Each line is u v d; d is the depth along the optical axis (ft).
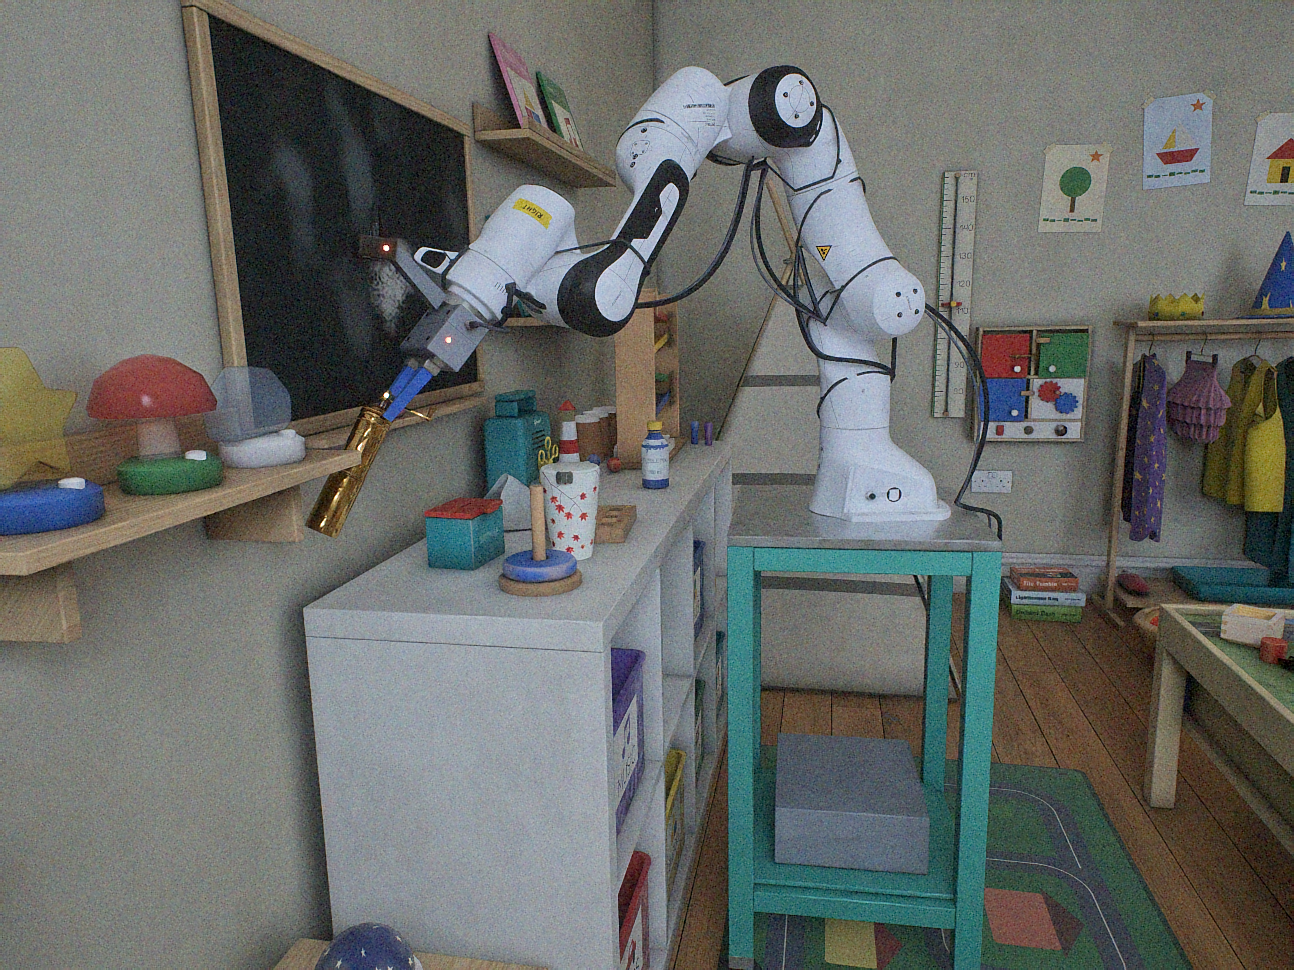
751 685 4.455
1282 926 5.410
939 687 5.494
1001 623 10.495
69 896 2.698
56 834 2.647
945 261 10.899
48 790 2.615
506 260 3.556
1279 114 9.993
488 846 3.740
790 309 9.382
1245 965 5.100
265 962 3.650
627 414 6.670
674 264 11.584
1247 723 5.169
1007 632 10.207
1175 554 11.084
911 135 10.749
